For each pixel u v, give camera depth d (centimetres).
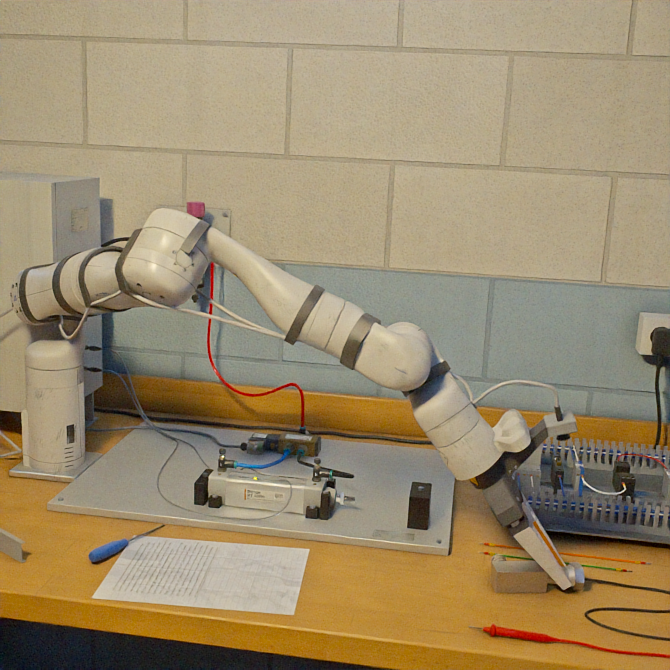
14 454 157.7
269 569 121.2
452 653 105.0
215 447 162.2
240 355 180.6
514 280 168.8
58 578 116.4
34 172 179.0
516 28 159.2
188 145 173.0
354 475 152.2
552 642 107.0
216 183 173.7
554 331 169.7
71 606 111.8
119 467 150.9
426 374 108.9
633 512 133.6
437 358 115.0
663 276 164.4
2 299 154.2
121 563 121.0
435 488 148.3
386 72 164.3
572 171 162.9
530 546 114.1
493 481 114.0
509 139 163.4
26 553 122.6
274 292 109.9
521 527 112.8
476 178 165.8
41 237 150.6
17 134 177.9
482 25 160.0
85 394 168.6
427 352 109.2
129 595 113.0
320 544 129.3
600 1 156.1
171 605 111.2
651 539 131.9
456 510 143.0
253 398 180.0
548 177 163.8
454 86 163.0
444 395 111.4
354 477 151.4
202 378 182.9
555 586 120.4
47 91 175.0
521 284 168.7
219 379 182.4
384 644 106.2
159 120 172.8
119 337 183.8
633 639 108.5
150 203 176.7
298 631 107.6
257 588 116.1
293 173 171.0
